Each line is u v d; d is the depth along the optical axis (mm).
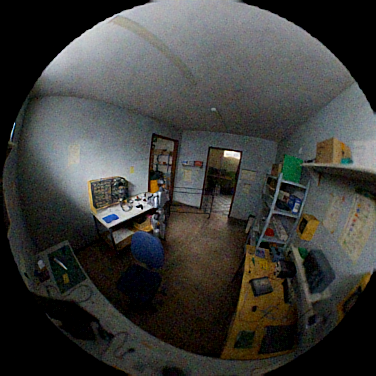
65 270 442
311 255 486
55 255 485
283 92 748
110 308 398
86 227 1545
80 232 1414
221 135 3461
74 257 635
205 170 3885
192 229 2999
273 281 794
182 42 388
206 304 1144
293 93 674
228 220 3713
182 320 873
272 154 2991
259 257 1158
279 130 1909
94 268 1208
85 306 288
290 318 339
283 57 291
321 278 280
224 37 299
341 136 394
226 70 718
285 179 1249
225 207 4781
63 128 806
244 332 357
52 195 875
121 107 1649
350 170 255
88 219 1587
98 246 1691
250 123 2080
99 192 1526
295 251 737
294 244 1080
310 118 920
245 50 388
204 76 880
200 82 1010
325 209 660
